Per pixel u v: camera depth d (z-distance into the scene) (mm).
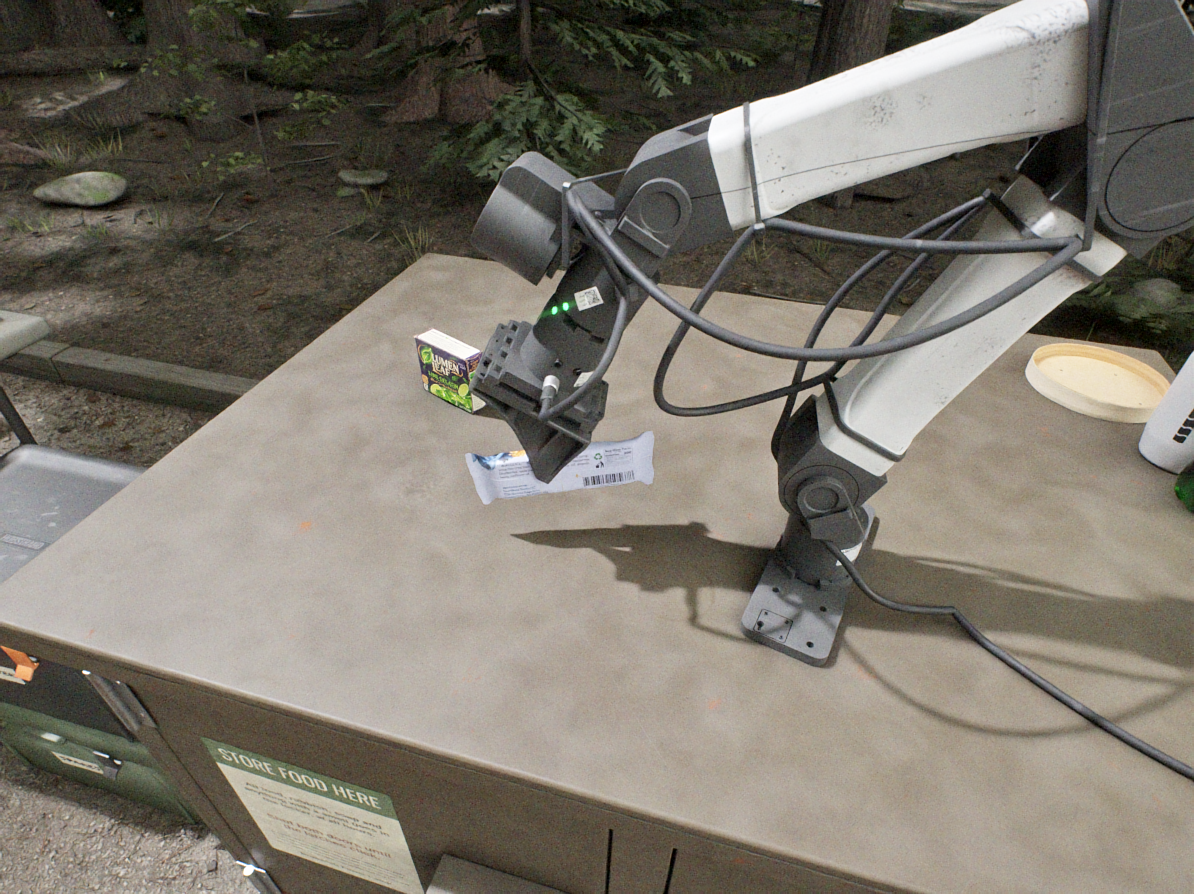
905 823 422
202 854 1257
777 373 854
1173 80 301
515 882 652
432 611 544
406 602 550
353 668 500
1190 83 301
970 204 415
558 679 497
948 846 412
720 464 704
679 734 465
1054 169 384
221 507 634
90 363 2415
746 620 531
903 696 493
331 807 680
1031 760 457
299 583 563
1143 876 401
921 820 424
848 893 416
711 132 372
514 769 443
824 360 332
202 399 2351
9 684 1093
